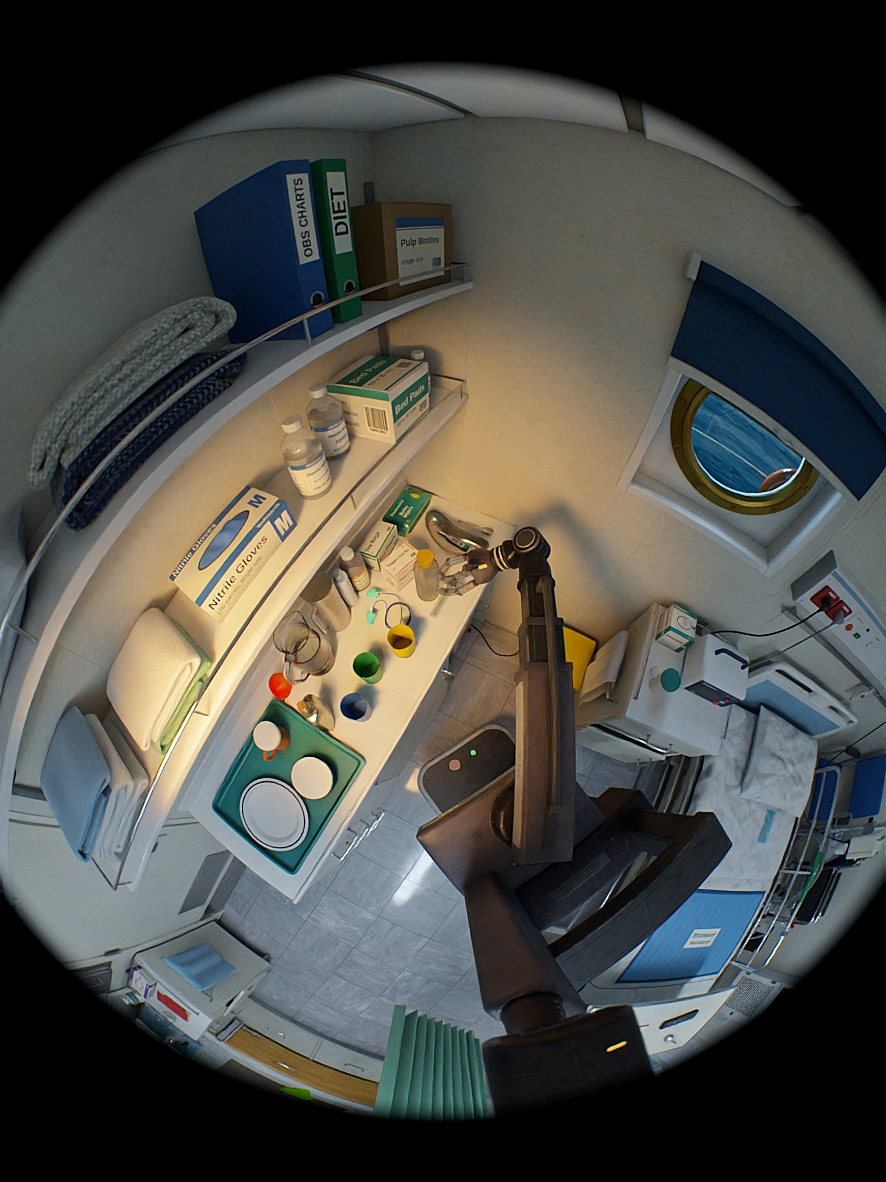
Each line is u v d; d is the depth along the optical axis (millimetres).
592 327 507
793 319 182
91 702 374
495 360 695
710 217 144
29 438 152
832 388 218
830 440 296
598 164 161
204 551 501
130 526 392
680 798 1015
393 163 268
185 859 716
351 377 623
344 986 860
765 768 760
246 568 523
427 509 1224
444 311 626
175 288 234
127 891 400
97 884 287
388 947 1048
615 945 251
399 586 1045
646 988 423
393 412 633
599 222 288
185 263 213
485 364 717
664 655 987
